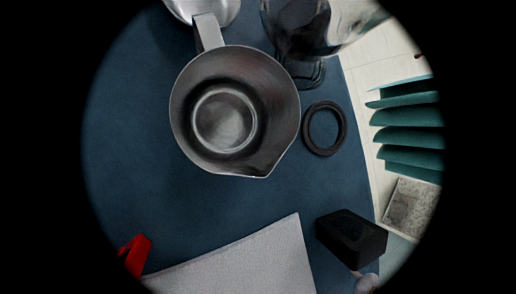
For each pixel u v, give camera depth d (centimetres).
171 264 19.5
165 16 16.8
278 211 23.9
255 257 22.2
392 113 72.8
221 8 18.6
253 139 21.4
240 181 21.6
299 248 24.9
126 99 16.5
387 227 148.3
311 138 23.9
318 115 24.8
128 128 16.9
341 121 25.6
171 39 17.4
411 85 67.3
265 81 14.6
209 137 19.8
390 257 63.7
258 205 22.8
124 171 17.0
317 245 27.1
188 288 19.3
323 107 24.1
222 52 10.5
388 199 143.2
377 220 140.6
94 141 15.6
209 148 19.8
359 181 29.0
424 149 66.1
